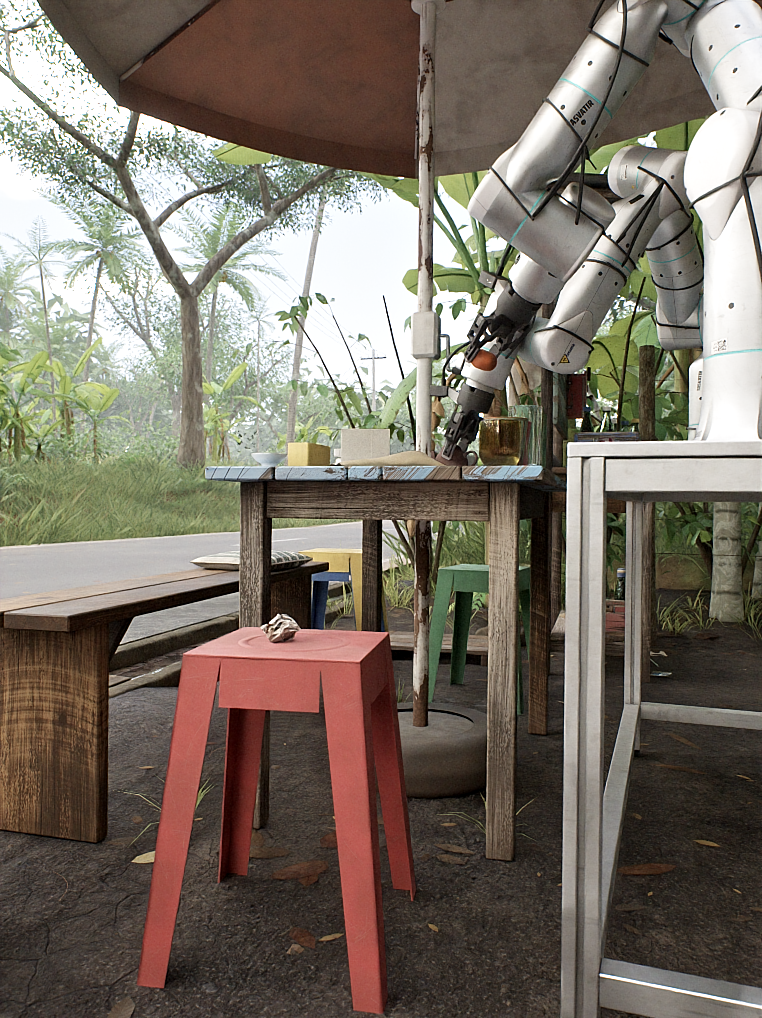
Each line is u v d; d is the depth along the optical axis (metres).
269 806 1.722
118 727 2.238
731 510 4.177
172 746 1.103
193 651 1.128
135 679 2.706
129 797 1.766
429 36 1.935
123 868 1.423
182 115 2.604
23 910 1.273
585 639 0.887
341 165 2.887
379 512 1.542
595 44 1.215
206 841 1.541
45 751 1.549
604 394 5.936
